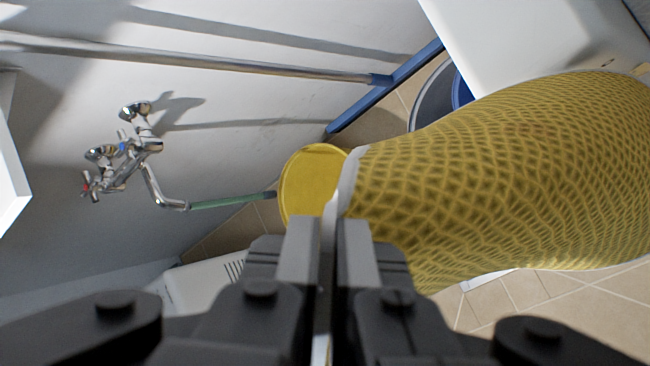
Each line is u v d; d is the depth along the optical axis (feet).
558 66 0.970
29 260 4.889
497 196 0.506
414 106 3.943
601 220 0.693
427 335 0.229
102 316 0.227
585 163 0.613
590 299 4.150
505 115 0.658
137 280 6.597
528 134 0.599
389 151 0.523
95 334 0.214
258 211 6.214
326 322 0.363
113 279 6.394
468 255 0.556
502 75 1.020
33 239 4.491
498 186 0.509
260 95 3.944
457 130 0.597
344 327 0.284
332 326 0.328
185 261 7.119
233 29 3.038
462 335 0.263
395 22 3.849
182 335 0.248
